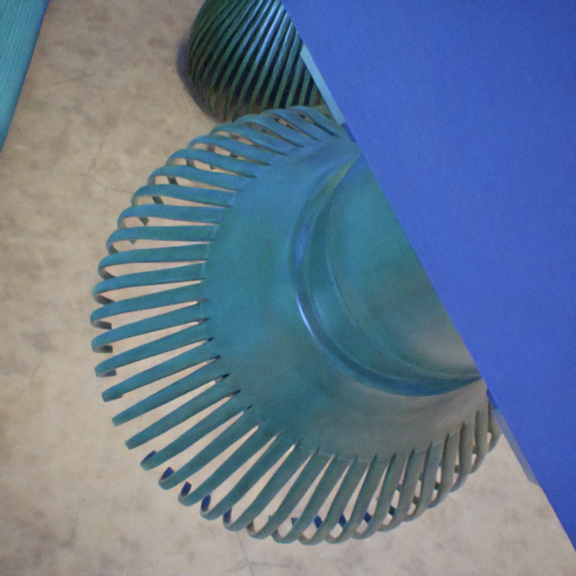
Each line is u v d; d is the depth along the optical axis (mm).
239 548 331
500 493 362
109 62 425
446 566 344
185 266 158
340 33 54
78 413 343
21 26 404
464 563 346
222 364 153
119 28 436
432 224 55
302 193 143
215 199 159
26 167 389
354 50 53
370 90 54
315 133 162
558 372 51
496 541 352
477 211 51
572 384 51
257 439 156
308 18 56
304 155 153
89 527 324
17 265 366
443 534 349
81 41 428
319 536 176
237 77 407
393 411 143
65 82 414
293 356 141
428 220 55
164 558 324
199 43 442
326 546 338
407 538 346
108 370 176
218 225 155
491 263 52
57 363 350
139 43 434
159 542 326
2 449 331
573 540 58
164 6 449
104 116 410
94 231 381
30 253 370
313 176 144
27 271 366
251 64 422
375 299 115
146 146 407
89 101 412
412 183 55
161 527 329
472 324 56
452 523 352
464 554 347
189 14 449
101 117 409
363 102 55
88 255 375
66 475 331
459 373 120
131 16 441
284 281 138
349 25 53
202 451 165
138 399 350
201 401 159
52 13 432
